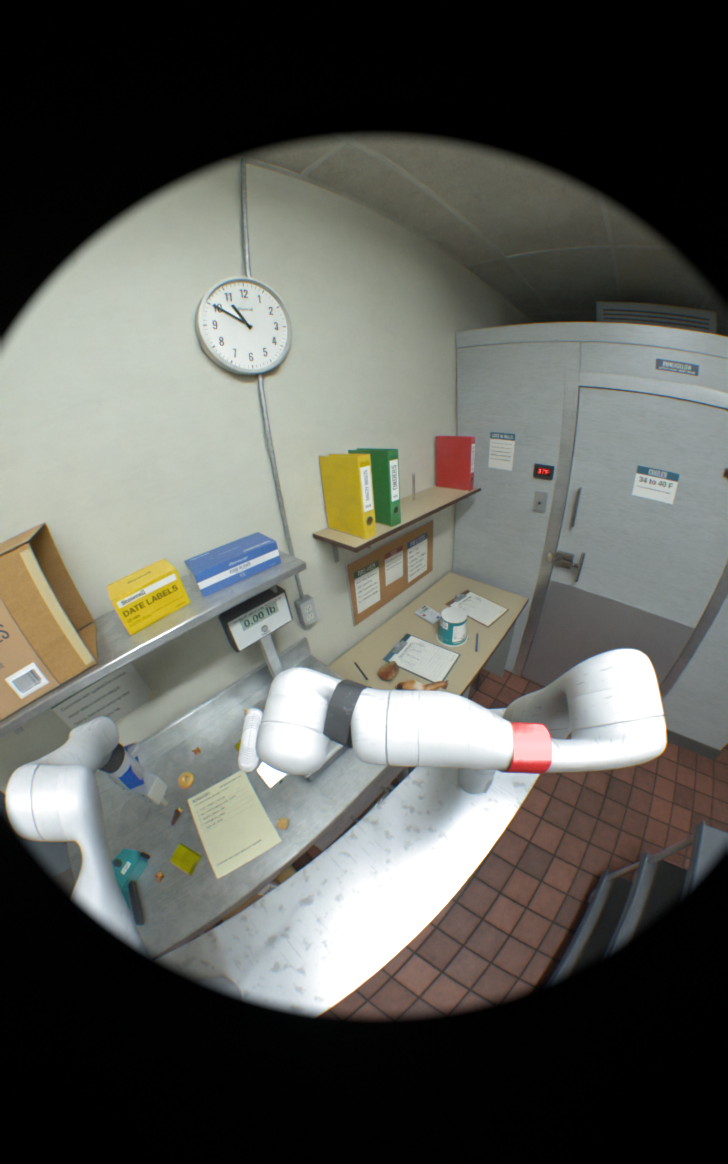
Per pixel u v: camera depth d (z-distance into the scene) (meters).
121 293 0.417
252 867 0.561
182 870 0.513
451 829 0.619
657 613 1.270
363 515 1.006
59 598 0.530
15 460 0.389
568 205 0.564
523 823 1.230
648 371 0.880
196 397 0.680
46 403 0.403
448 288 1.245
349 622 1.485
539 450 1.416
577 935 0.590
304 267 0.721
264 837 0.638
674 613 1.198
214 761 0.841
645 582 1.272
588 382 1.090
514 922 0.803
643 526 1.188
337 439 1.094
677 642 1.221
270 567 0.814
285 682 0.267
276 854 0.599
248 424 0.823
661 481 1.047
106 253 0.333
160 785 0.533
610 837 1.029
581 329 0.986
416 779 0.755
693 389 0.772
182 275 0.498
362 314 0.959
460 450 1.469
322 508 1.148
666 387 0.855
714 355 0.637
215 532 0.858
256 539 0.824
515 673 2.152
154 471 0.667
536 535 1.634
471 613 1.692
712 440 0.803
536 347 1.169
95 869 0.165
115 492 0.605
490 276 1.373
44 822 0.146
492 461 1.628
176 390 0.633
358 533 1.061
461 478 1.539
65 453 0.480
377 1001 0.555
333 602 1.356
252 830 0.653
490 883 0.994
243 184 0.427
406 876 0.527
